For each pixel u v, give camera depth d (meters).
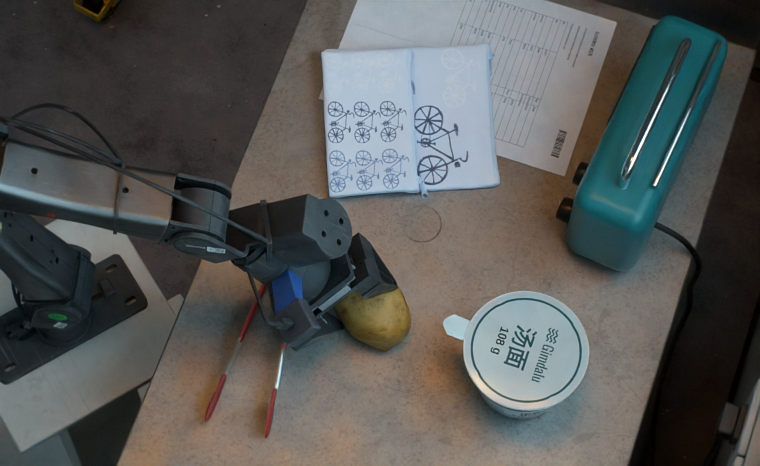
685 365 3.167
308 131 2.426
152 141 3.302
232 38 3.374
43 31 3.375
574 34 2.478
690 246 2.350
